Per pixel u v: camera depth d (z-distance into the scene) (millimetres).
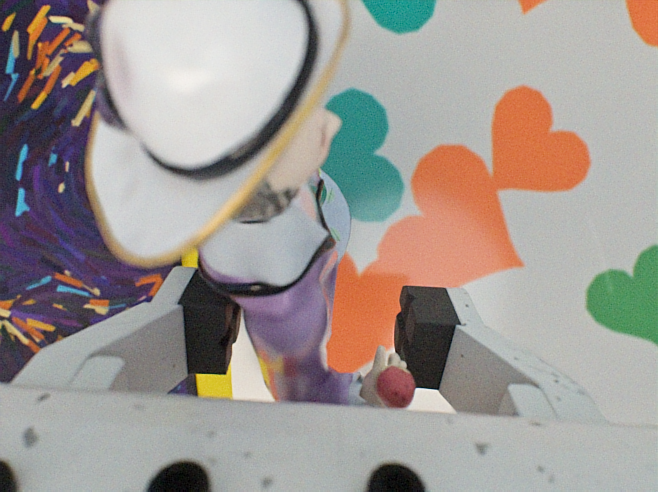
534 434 54
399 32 219
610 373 231
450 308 94
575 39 227
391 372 81
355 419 54
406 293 99
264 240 58
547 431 55
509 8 224
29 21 199
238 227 57
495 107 224
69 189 201
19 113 199
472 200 223
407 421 55
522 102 225
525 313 226
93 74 202
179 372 91
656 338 233
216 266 61
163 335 83
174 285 92
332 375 89
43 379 64
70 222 202
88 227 202
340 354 217
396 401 79
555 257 227
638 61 231
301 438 50
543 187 226
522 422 56
